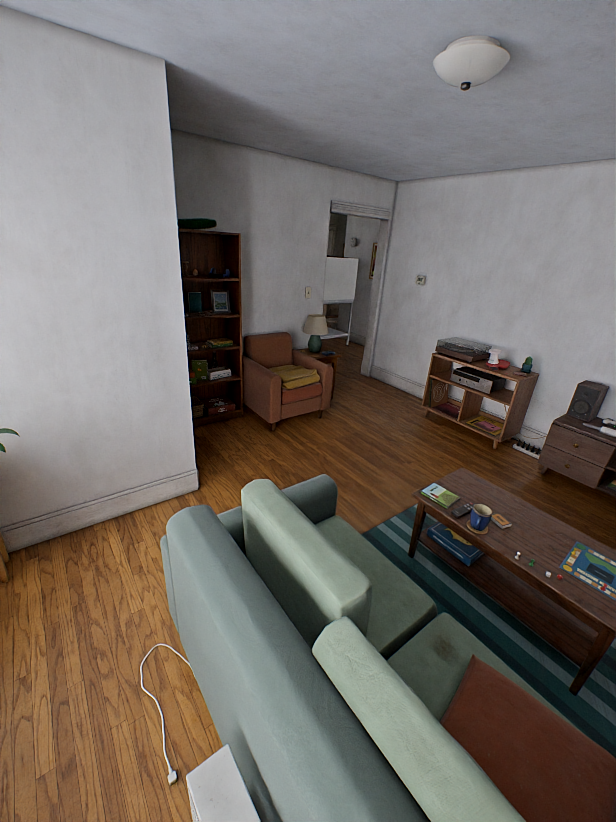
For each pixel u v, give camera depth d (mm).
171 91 2072
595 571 1608
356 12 1254
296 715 774
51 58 1484
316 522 1859
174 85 1985
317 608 1123
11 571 1947
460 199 3750
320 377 3700
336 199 3904
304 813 704
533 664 1676
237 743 1056
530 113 2016
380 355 5061
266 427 3635
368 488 2826
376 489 2821
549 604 1789
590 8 1151
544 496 2883
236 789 859
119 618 1751
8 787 1204
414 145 2789
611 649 1766
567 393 3314
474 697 1071
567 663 1690
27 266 1672
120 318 1978
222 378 3574
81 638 1655
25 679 1491
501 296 3611
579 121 2080
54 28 1460
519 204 3327
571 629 1675
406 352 4689
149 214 1884
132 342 2059
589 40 1317
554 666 1674
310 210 3768
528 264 3364
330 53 1536
